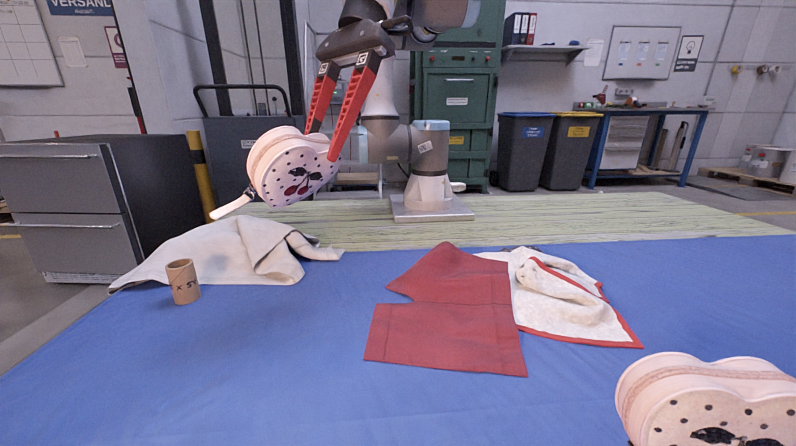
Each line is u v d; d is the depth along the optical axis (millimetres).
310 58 3610
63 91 3528
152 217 1768
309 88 3717
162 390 288
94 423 258
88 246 1645
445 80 3093
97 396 282
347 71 3686
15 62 3387
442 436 247
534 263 421
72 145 1461
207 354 330
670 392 184
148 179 1738
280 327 370
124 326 372
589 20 3704
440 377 301
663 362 199
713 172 4281
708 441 185
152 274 450
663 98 4090
